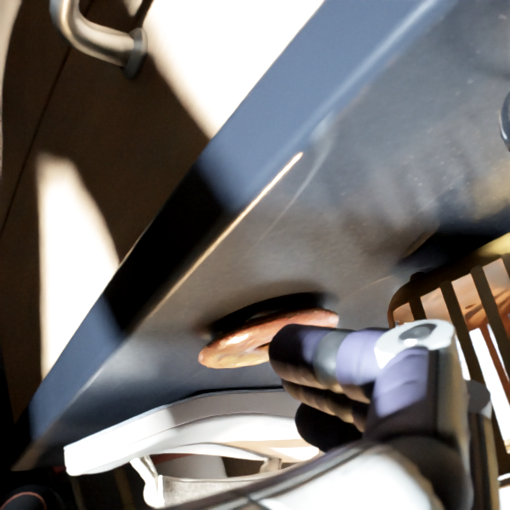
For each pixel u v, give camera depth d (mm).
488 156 149
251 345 216
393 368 89
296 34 121
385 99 113
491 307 186
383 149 131
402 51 101
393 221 171
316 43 115
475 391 112
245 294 192
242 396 326
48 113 327
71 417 289
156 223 175
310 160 127
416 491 58
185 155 185
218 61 169
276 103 127
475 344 403
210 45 173
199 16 179
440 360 88
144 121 212
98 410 289
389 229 176
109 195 240
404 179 148
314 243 170
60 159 302
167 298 177
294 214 149
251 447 372
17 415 420
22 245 378
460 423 74
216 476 648
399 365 88
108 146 242
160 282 173
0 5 544
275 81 127
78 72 281
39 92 350
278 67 126
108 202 241
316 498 58
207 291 180
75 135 281
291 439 371
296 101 121
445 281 199
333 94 112
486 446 95
